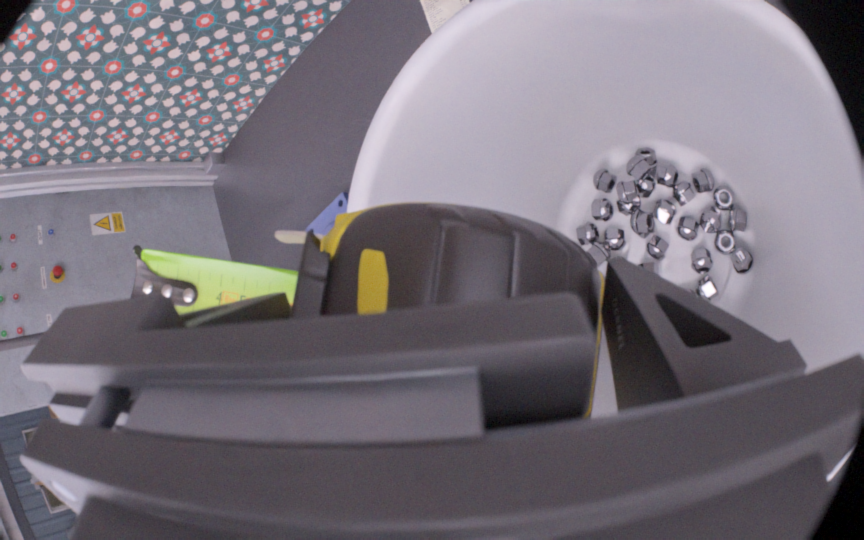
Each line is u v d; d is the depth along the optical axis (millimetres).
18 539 4104
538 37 188
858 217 94
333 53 602
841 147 91
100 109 522
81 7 321
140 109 583
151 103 585
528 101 253
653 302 76
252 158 767
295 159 685
